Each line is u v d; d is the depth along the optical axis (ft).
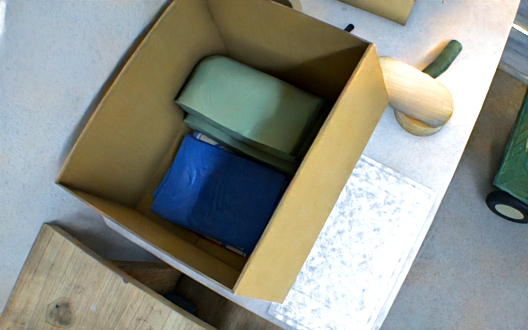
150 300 1.840
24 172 1.612
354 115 1.738
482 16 2.602
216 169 2.284
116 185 1.994
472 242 4.764
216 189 2.271
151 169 2.292
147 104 1.905
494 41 2.566
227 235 2.241
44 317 1.811
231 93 2.072
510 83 5.140
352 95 1.637
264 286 1.632
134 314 1.827
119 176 1.982
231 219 2.253
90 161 1.674
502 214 4.678
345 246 2.303
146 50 1.655
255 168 2.299
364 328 2.227
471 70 2.520
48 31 1.349
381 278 2.275
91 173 1.724
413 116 2.263
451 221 4.805
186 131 2.409
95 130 1.602
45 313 1.815
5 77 1.261
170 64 1.910
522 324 4.597
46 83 1.492
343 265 2.285
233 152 2.336
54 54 1.449
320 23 1.646
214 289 2.267
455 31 2.571
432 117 2.266
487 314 4.619
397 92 2.286
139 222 1.852
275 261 1.630
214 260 2.063
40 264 1.857
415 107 2.273
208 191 2.268
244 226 2.252
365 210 2.338
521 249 4.755
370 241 2.309
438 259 4.727
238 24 1.995
